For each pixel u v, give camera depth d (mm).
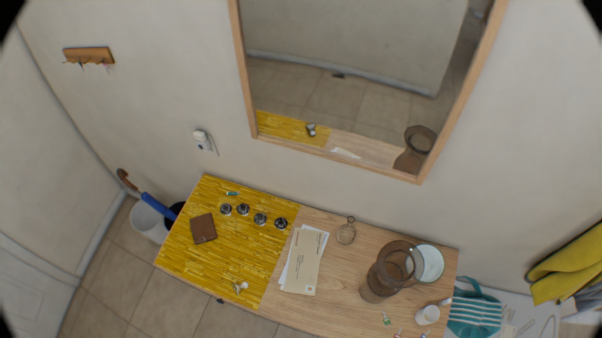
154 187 1675
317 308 915
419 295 926
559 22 289
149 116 999
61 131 1295
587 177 491
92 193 1689
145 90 868
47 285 1317
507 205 714
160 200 1857
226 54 643
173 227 1070
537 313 1108
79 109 1188
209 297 1669
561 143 472
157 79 800
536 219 704
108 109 1071
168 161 1269
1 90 784
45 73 1007
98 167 1697
